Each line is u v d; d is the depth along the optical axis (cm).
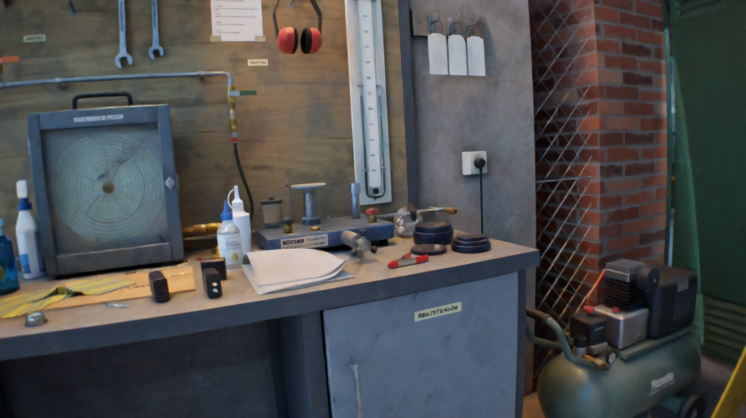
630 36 197.3
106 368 125.1
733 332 191.5
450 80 160.8
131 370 128.1
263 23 130.3
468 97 164.5
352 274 95.0
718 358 198.4
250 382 143.2
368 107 144.5
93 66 113.4
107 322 71.4
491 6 164.7
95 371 123.9
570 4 197.9
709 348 203.4
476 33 160.9
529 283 185.6
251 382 143.3
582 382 134.3
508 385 108.8
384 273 94.4
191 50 123.3
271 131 134.8
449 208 154.1
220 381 139.3
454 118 163.0
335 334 88.9
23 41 105.2
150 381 130.6
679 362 146.5
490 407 107.3
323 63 138.8
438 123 160.6
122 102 117.6
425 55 155.9
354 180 146.9
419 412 99.0
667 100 212.1
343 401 91.2
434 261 101.7
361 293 88.6
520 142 176.1
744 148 179.6
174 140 124.2
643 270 138.5
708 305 205.1
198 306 78.6
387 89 148.1
